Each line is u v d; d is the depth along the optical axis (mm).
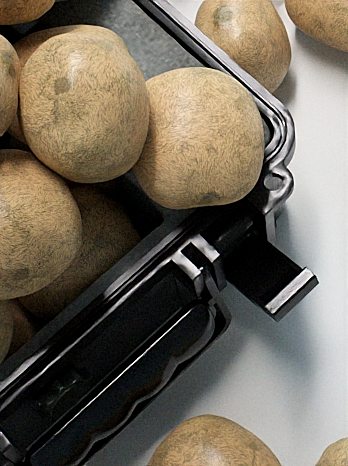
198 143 395
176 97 400
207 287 424
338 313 474
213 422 421
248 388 460
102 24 460
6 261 351
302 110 516
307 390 460
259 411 456
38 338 403
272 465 415
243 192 407
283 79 524
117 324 426
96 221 424
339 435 452
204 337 432
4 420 396
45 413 412
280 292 420
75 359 420
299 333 470
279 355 466
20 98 366
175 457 411
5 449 383
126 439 452
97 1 465
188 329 428
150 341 425
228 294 478
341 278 481
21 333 421
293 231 490
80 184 449
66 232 363
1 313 377
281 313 418
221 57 450
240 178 402
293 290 420
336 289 479
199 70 411
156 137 396
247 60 479
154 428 453
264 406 457
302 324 472
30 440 442
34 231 354
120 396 417
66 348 398
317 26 503
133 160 383
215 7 485
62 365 403
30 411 420
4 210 351
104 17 462
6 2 395
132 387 419
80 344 402
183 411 456
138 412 434
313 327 472
